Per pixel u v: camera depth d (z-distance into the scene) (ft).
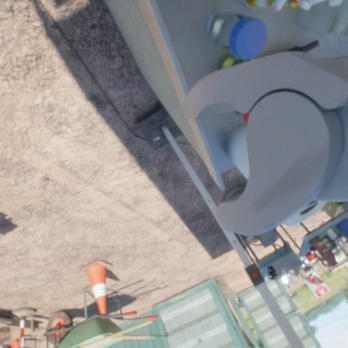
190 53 1.225
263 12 1.202
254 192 0.390
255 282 2.237
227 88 0.380
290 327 1.912
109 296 9.287
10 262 5.729
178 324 11.506
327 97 0.243
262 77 0.312
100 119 4.023
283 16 1.255
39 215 5.004
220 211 0.541
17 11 2.607
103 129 4.177
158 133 4.431
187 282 11.739
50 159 4.183
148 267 8.800
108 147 4.478
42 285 7.038
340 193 0.295
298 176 0.304
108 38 3.212
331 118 0.260
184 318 11.626
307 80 0.257
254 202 0.396
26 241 5.413
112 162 4.760
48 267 6.475
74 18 2.895
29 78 3.174
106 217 5.873
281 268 6.179
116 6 1.930
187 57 1.234
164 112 4.166
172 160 5.349
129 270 8.405
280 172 0.330
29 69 3.097
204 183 6.400
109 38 3.217
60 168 4.393
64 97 3.544
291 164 0.309
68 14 2.839
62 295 7.963
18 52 2.908
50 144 3.983
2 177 4.051
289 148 0.305
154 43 1.273
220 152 1.860
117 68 3.545
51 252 6.049
